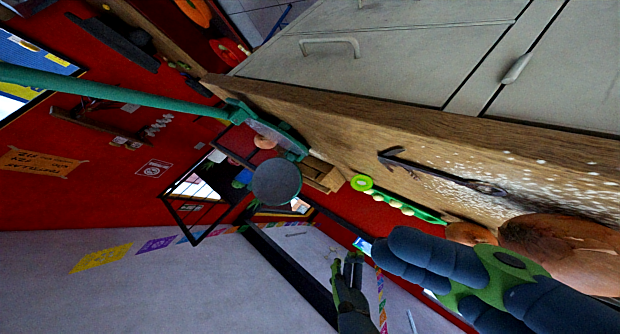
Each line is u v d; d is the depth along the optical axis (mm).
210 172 1880
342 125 209
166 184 1920
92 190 1489
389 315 2973
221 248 2365
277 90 255
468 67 197
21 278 1071
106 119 1310
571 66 159
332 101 204
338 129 228
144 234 1906
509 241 150
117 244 1624
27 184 1215
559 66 163
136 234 1850
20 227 1308
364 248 5461
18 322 907
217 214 2791
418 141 157
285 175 495
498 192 162
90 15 1023
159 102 214
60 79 157
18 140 1089
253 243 2877
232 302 1662
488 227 306
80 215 1528
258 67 374
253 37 1294
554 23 190
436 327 3484
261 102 289
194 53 1458
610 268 108
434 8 276
